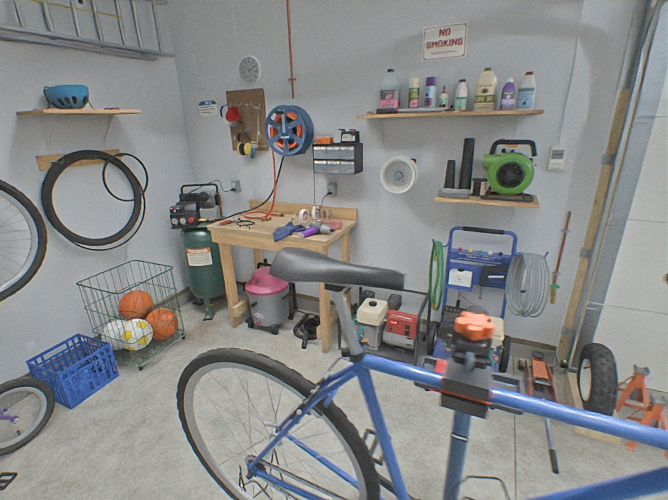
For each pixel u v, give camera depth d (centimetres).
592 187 192.7
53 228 221.0
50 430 192.6
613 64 171.6
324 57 232.4
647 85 164.8
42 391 187.7
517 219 215.0
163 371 238.7
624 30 165.6
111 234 256.4
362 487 85.9
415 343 219.8
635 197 181.6
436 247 210.9
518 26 183.0
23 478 165.5
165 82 280.4
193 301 333.8
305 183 271.3
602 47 171.3
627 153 176.8
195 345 266.5
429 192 232.7
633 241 188.4
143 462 173.3
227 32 256.4
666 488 53.5
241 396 215.1
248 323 283.5
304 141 241.9
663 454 168.6
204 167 310.2
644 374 185.8
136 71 257.2
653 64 161.4
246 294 339.5
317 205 269.6
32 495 157.5
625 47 167.6
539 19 178.2
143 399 214.2
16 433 190.8
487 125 204.9
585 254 204.8
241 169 293.2
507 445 177.3
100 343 253.3
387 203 247.9
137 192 263.1
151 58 259.8
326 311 243.1
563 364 214.8
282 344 265.2
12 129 195.2
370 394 74.2
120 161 248.1
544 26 178.3
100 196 245.6
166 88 282.0
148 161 276.2
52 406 192.9
